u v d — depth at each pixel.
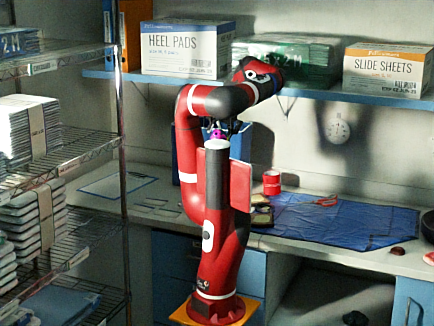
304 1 2.531
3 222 1.916
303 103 2.659
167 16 2.802
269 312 2.395
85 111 2.868
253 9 2.629
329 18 2.509
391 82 2.222
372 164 2.612
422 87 2.208
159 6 2.804
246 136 2.633
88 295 2.285
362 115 2.569
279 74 2.154
